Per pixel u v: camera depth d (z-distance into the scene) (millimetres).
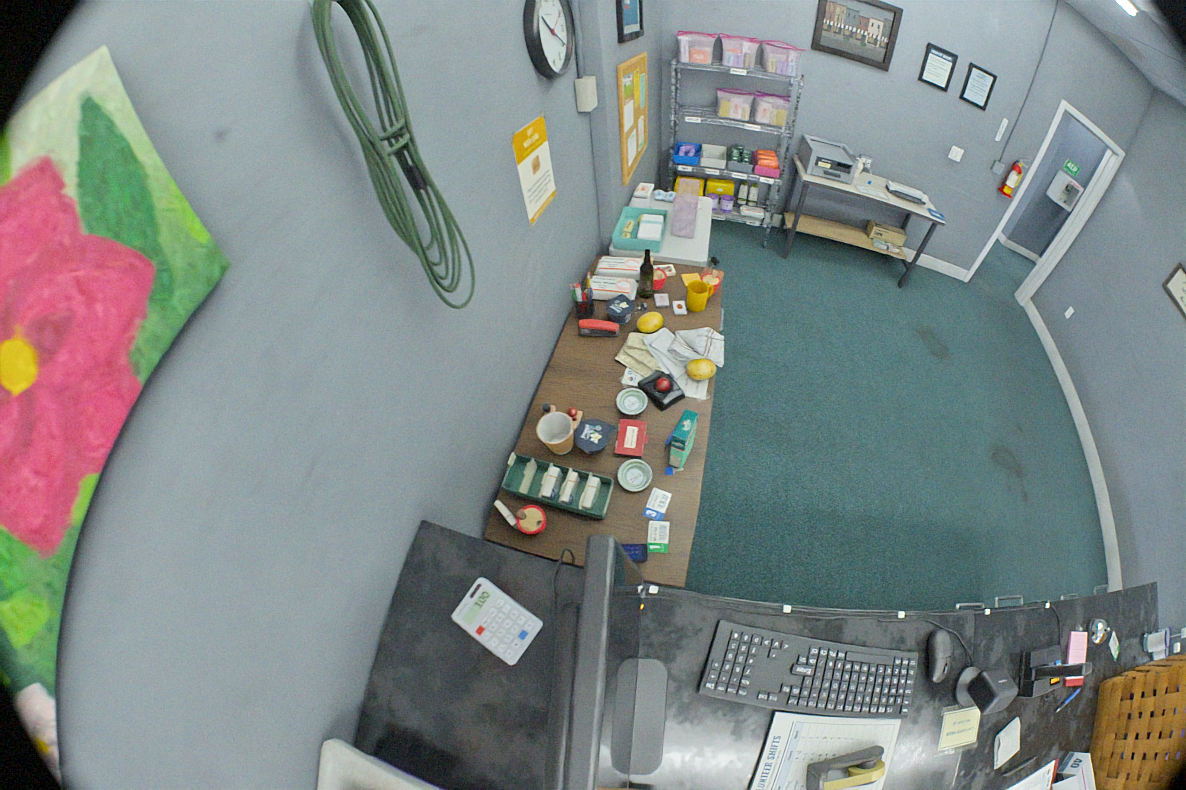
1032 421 1789
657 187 2789
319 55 243
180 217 164
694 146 2435
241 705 243
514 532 986
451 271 688
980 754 313
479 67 545
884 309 2397
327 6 180
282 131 254
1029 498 1505
